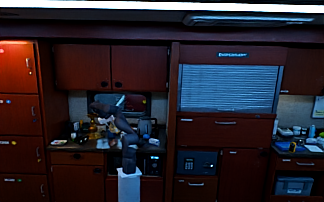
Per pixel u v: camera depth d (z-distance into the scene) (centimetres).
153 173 240.4
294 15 121.1
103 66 233.8
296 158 227.9
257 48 215.5
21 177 241.0
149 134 256.2
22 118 224.3
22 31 191.5
